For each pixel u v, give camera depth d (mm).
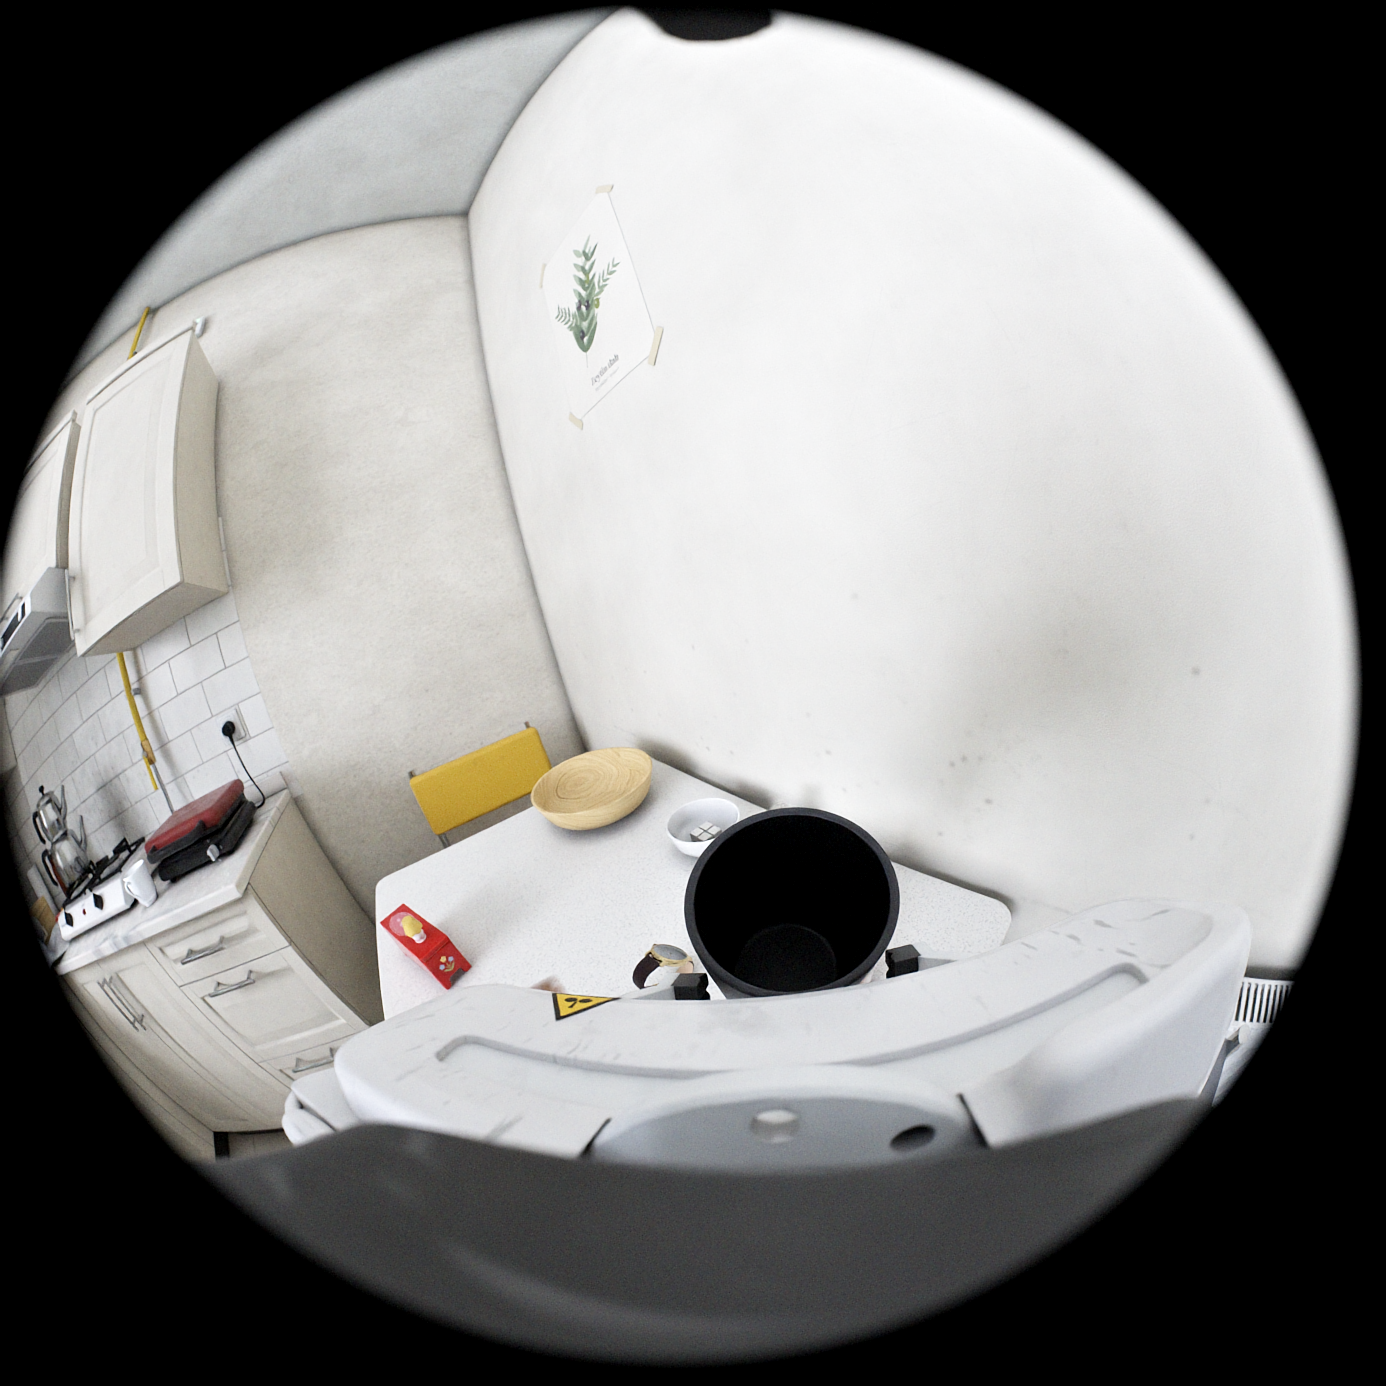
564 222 468
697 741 790
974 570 306
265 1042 386
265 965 435
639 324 481
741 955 213
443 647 1080
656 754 954
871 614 414
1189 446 96
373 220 523
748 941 219
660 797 766
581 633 1048
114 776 398
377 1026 61
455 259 795
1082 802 267
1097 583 214
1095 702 242
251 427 601
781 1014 75
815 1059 54
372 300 694
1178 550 141
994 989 55
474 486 1058
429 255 735
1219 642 123
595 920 501
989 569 294
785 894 201
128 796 437
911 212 160
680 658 734
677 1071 58
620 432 624
